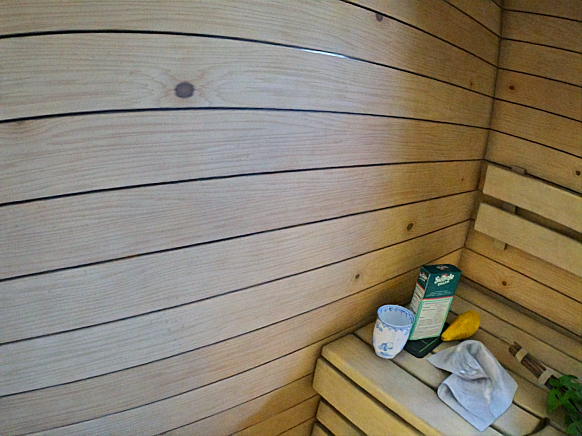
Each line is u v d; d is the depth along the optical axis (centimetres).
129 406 53.7
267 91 51.1
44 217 37.9
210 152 49.1
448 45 73.7
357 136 64.9
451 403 62.6
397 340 72.6
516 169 91.8
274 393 75.9
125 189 43.7
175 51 41.3
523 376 69.3
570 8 68.9
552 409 56.5
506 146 95.2
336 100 59.3
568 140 79.3
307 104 56.0
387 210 77.7
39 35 30.8
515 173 90.7
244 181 54.0
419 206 85.4
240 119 50.1
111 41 36.1
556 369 70.3
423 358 76.2
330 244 69.9
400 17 61.8
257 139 52.9
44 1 29.4
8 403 39.5
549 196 82.9
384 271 85.0
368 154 68.2
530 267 93.2
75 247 41.5
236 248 57.0
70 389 46.0
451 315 92.9
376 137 68.1
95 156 39.8
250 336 65.3
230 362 64.5
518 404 61.3
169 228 49.1
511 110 91.8
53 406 44.7
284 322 69.5
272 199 58.2
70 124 36.6
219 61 45.2
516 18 83.3
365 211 74.4
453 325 81.8
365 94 62.8
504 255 100.0
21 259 37.3
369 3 56.4
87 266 43.4
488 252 104.3
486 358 71.2
